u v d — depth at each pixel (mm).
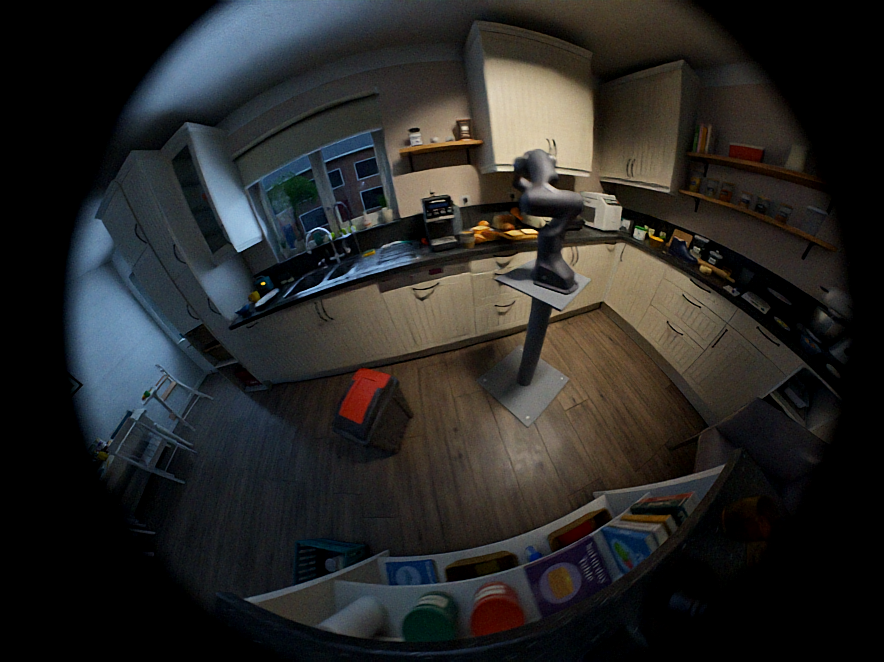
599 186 1475
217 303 804
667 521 147
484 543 572
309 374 1522
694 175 630
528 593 191
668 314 972
